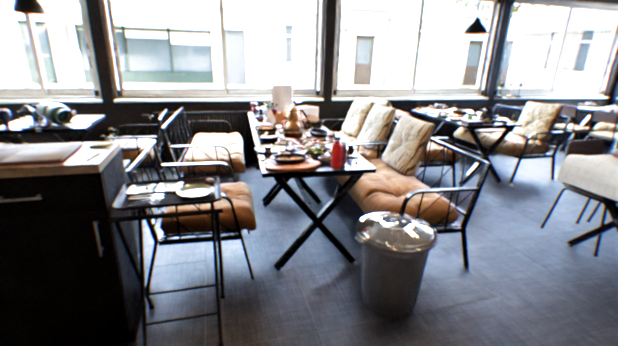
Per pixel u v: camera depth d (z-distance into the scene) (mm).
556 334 1957
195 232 2250
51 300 1575
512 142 4320
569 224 3286
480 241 2935
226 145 3936
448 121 4205
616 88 6263
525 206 3664
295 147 2671
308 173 2234
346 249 2539
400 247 1852
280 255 2651
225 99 4548
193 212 1532
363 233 1989
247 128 4647
